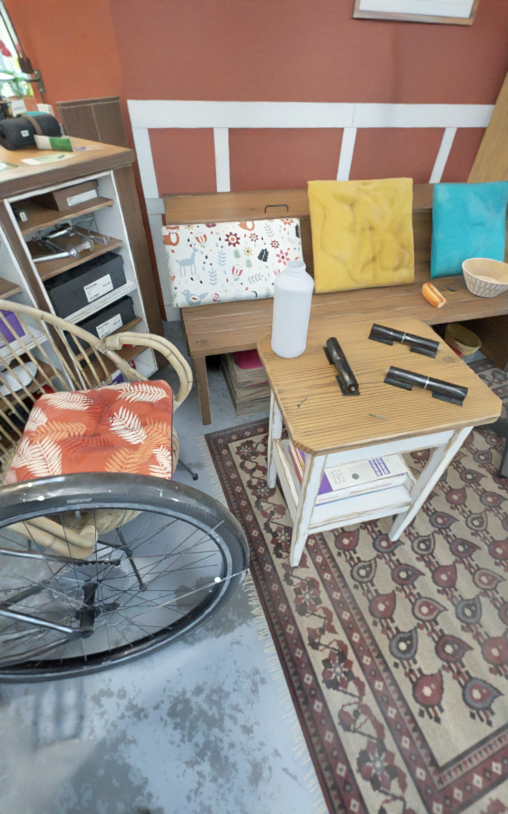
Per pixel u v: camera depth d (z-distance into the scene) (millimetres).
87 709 935
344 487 1018
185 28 1369
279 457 1139
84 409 1039
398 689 985
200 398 1499
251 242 1484
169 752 886
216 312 1487
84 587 812
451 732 928
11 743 886
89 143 1277
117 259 1410
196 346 1323
